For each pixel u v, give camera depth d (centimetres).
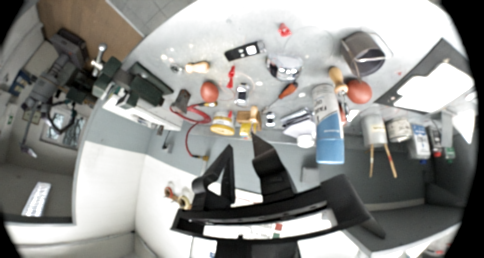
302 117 34.4
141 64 24.8
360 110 24.6
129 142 86.5
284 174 5.8
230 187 11.5
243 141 68.5
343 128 39.7
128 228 71.1
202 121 68.8
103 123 62.3
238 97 29.7
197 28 15.5
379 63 7.7
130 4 43.4
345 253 24.0
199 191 9.0
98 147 58.5
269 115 42.3
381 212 21.5
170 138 95.0
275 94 31.5
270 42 16.4
